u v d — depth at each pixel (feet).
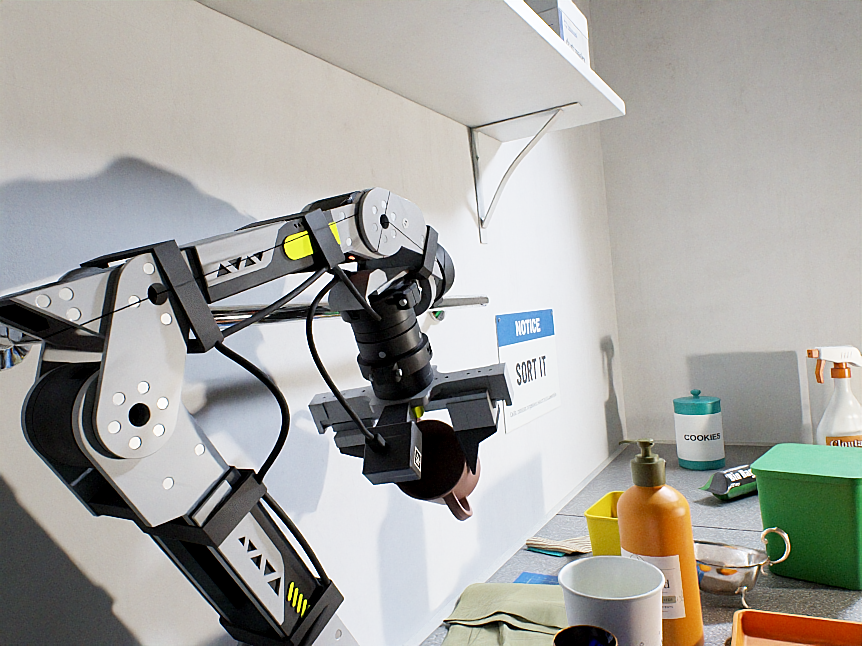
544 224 4.311
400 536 2.573
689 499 4.037
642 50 5.555
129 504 1.071
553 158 4.576
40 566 1.385
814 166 4.963
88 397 1.013
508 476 3.512
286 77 2.184
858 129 4.810
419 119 2.952
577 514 3.943
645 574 1.888
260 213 2.031
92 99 1.568
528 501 3.728
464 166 3.322
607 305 5.546
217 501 1.180
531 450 3.824
